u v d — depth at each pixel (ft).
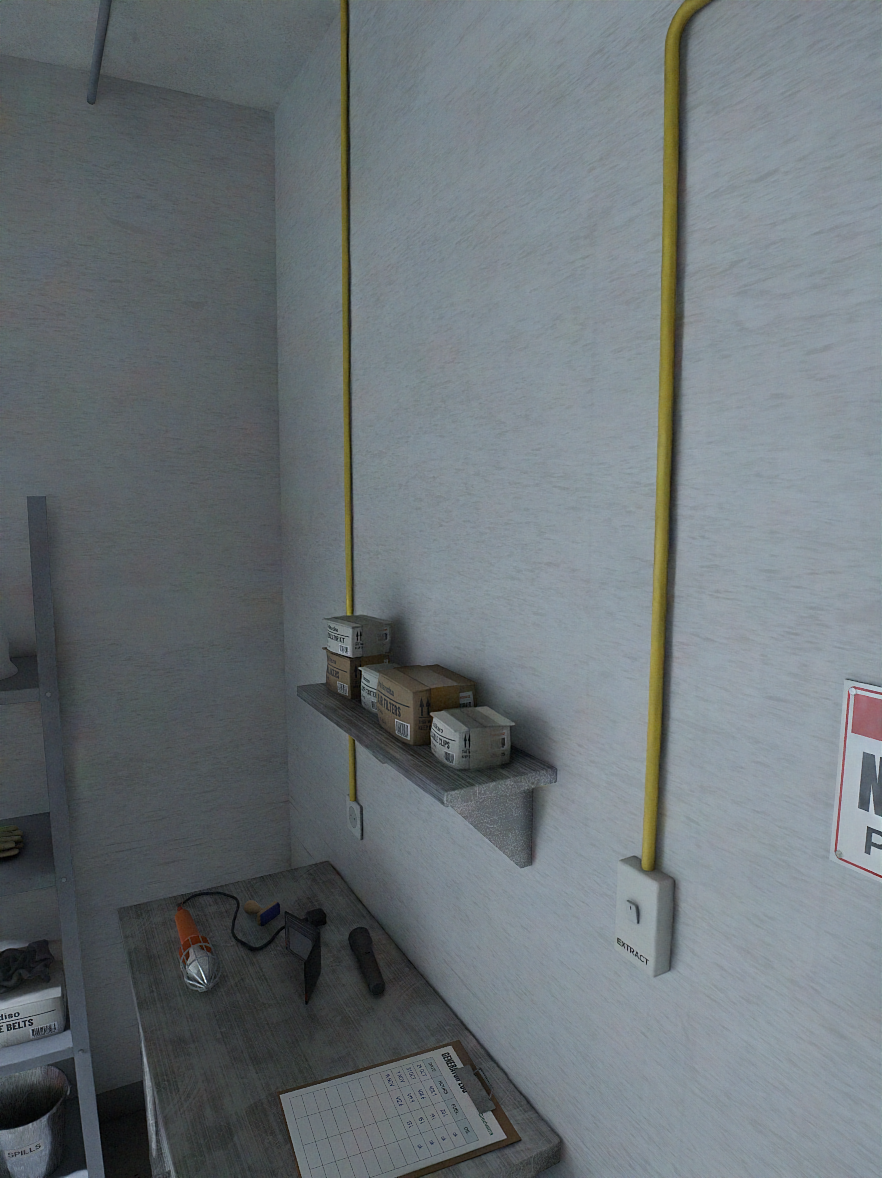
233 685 6.943
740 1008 2.515
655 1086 2.910
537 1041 3.653
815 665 2.206
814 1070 2.261
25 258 5.748
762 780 2.397
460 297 3.892
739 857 2.494
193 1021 4.310
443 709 3.679
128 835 6.620
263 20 5.209
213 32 5.336
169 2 4.974
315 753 6.496
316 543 6.138
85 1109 5.449
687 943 2.725
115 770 6.509
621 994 3.070
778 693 2.327
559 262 3.154
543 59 3.152
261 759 7.151
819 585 2.180
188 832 6.882
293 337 6.373
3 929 6.188
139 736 6.579
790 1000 2.333
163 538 6.501
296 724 6.946
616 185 2.818
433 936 4.632
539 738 3.498
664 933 2.757
